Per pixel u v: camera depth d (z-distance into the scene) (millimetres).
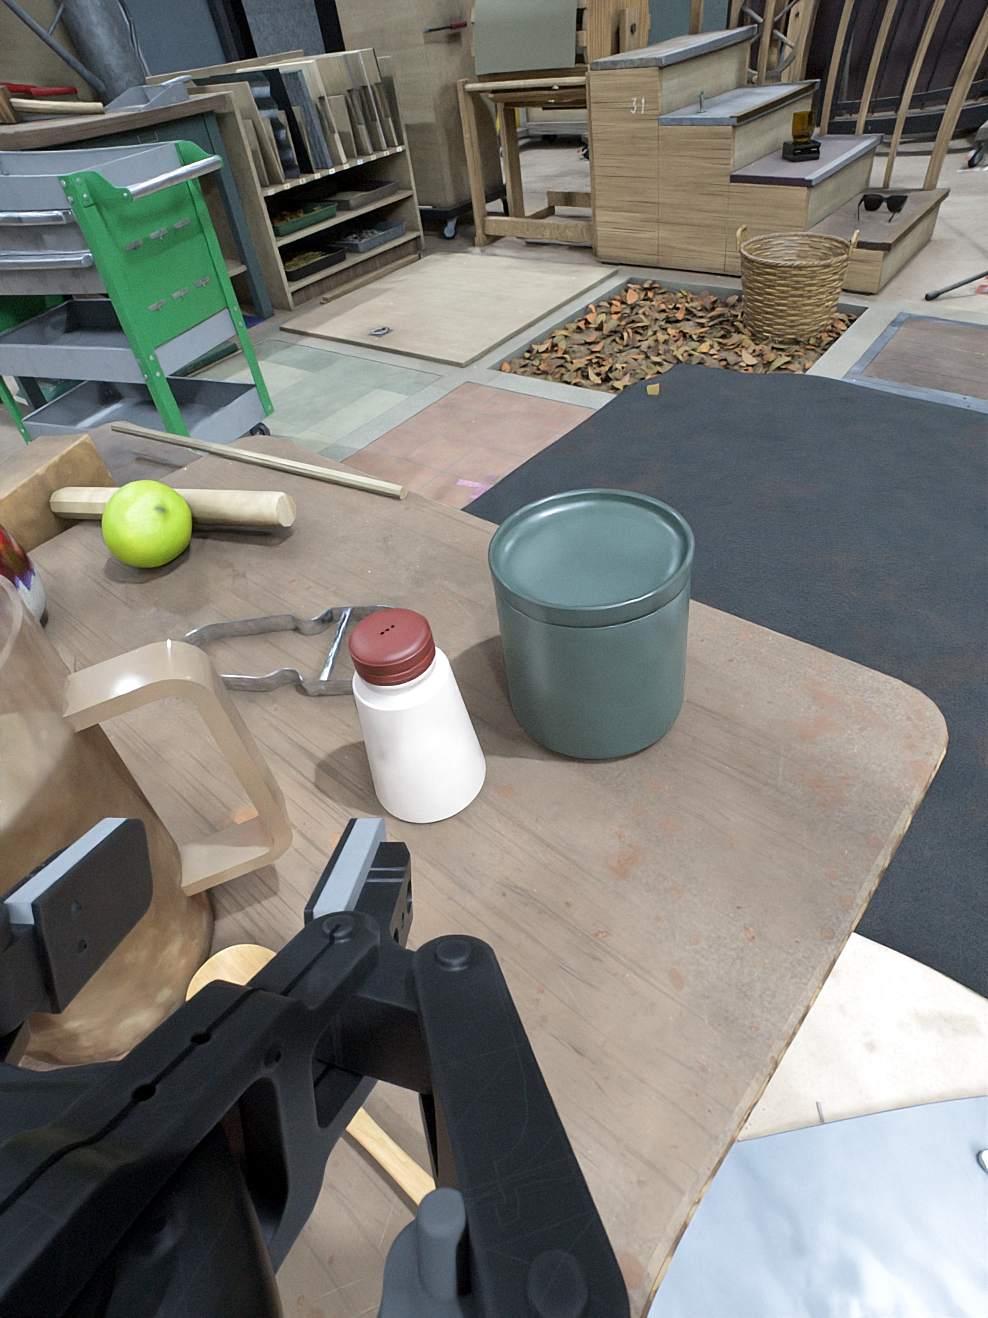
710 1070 281
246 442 740
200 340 1867
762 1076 278
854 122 3933
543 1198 68
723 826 359
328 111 2862
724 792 373
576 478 1796
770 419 1886
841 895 326
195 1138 74
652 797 375
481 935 333
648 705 371
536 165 4763
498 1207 67
